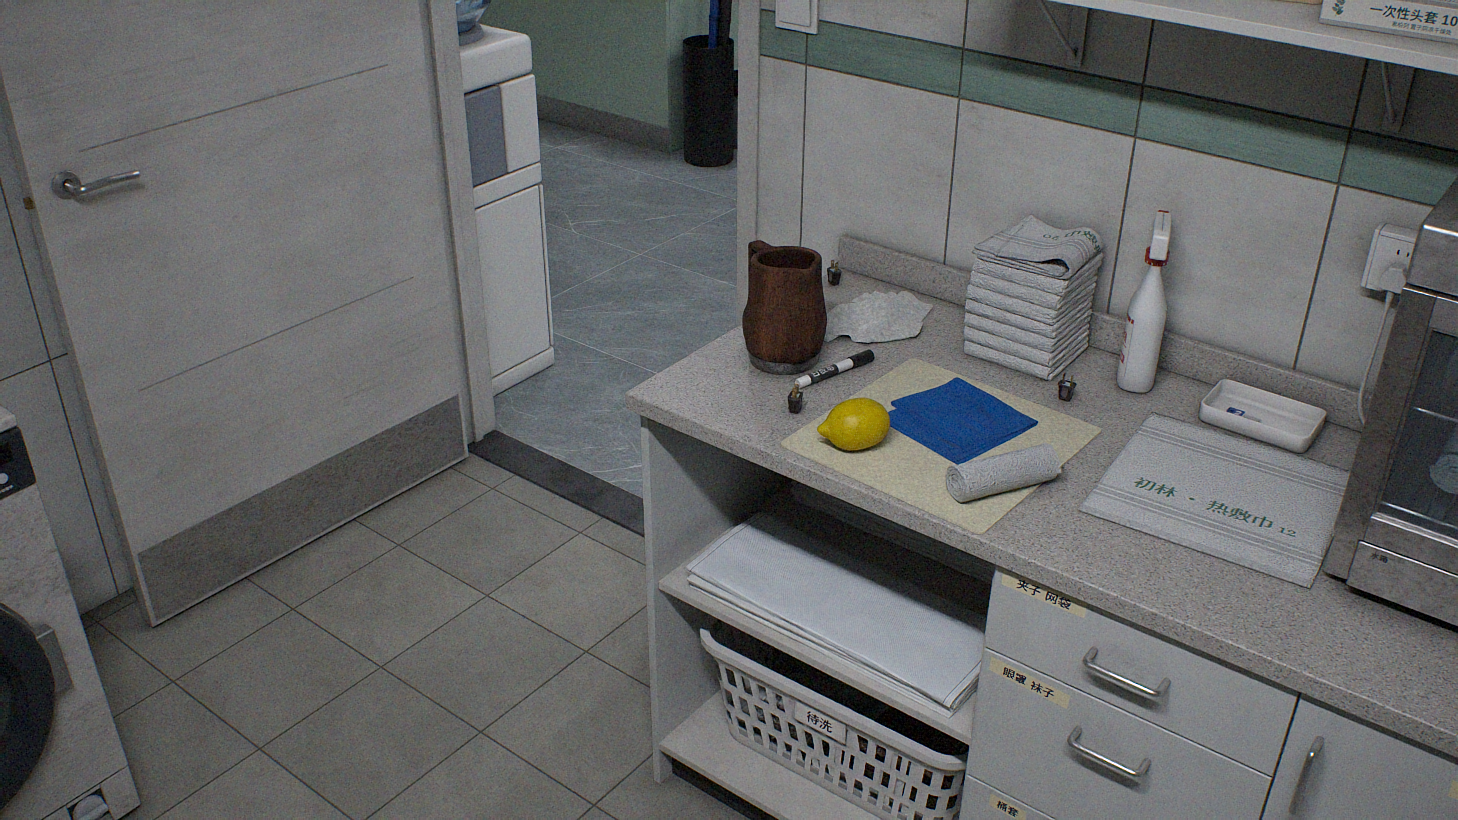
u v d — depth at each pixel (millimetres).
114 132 2365
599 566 2997
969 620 2057
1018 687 1748
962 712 1931
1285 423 1907
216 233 2600
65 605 2095
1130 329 1944
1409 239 1725
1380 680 1436
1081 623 1638
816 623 2050
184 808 2363
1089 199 2034
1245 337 1965
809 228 2406
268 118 2605
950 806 2198
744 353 2092
